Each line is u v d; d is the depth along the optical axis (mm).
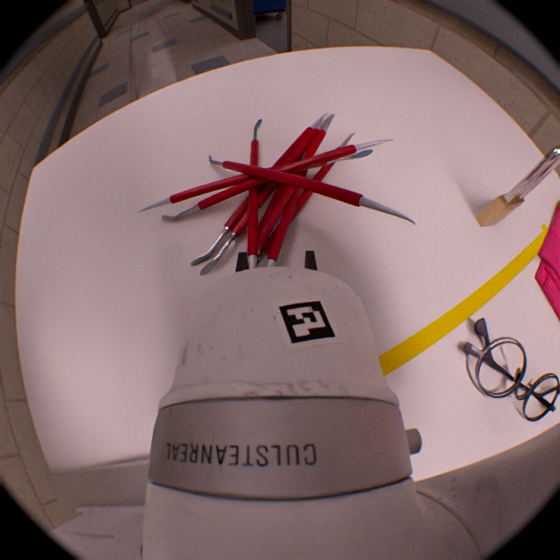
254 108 227
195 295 167
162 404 57
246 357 66
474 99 252
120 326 160
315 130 191
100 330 159
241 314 78
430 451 128
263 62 265
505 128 233
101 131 236
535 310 153
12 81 625
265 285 85
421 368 147
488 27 257
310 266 115
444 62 293
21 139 832
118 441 133
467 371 144
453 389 141
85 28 1701
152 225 185
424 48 501
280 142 209
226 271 171
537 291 159
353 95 235
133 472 114
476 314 156
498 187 195
